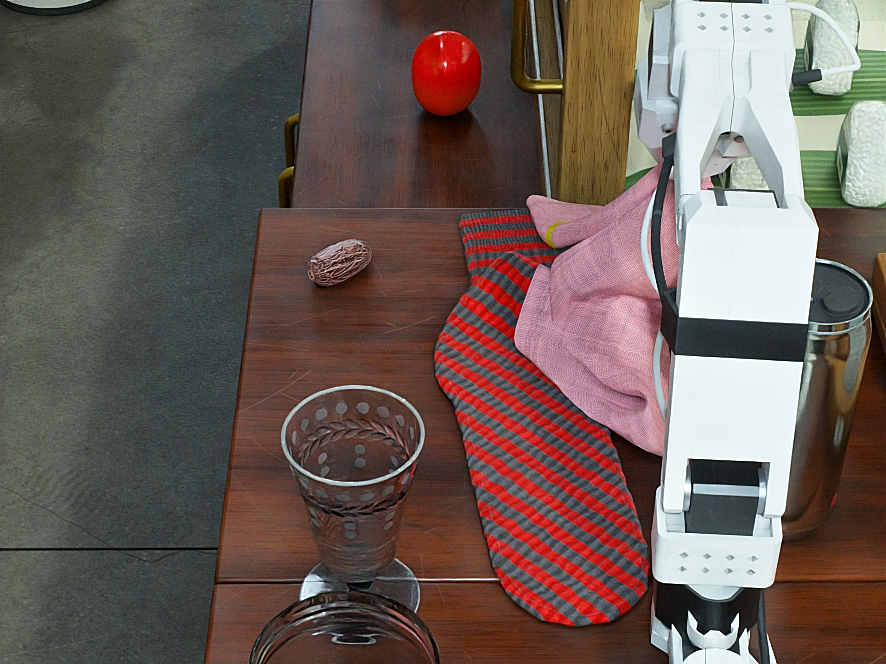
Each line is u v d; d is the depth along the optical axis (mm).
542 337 997
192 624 2221
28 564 2298
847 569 888
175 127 3082
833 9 1374
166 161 3002
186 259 2794
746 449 732
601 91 1115
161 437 2482
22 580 2277
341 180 1385
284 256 1083
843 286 825
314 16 1579
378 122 1448
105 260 2792
